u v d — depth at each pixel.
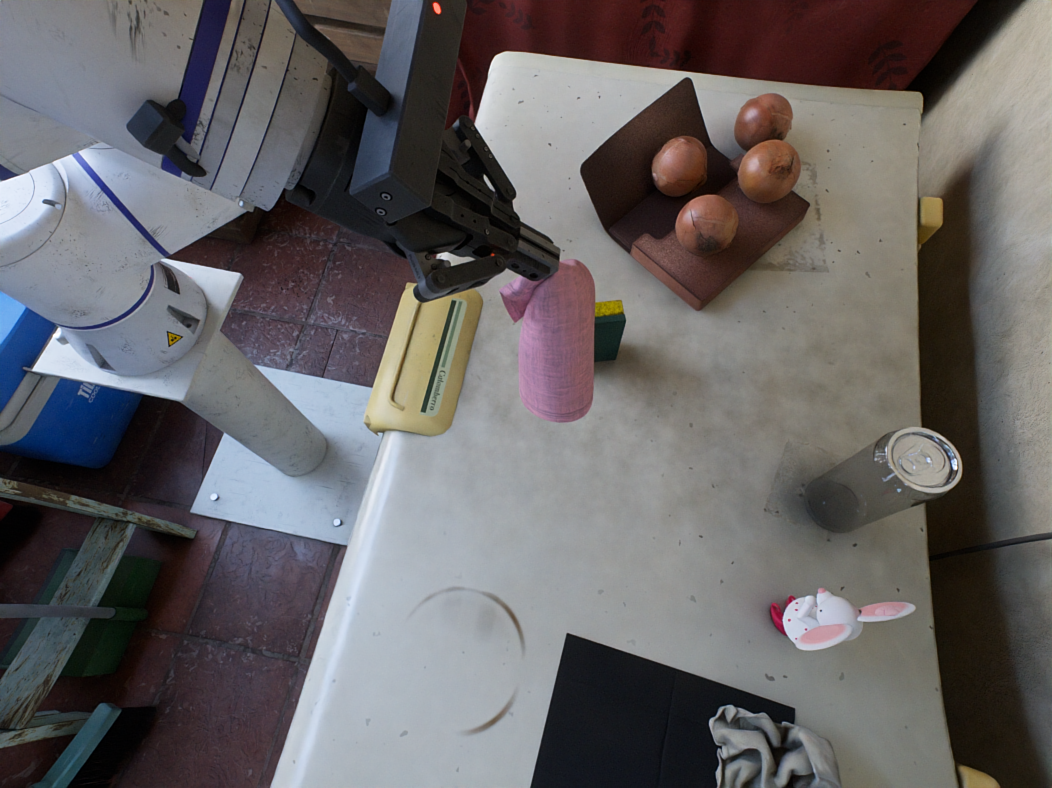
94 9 0.256
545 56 0.978
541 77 0.964
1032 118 0.898
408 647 0.660
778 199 0.813
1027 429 0.762
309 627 1.527
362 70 0.277
